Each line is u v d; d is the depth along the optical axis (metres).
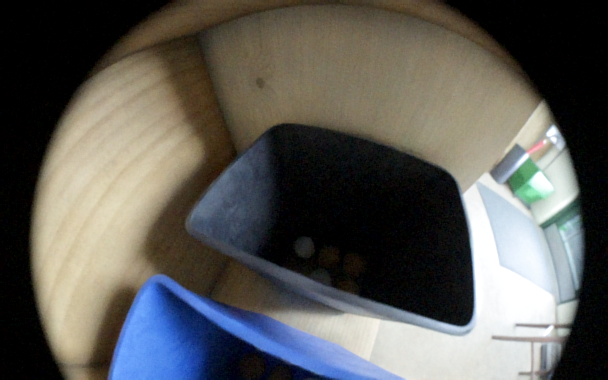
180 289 0.121
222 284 0.514
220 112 0.282
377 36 0.103
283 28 0.120
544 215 0.705
